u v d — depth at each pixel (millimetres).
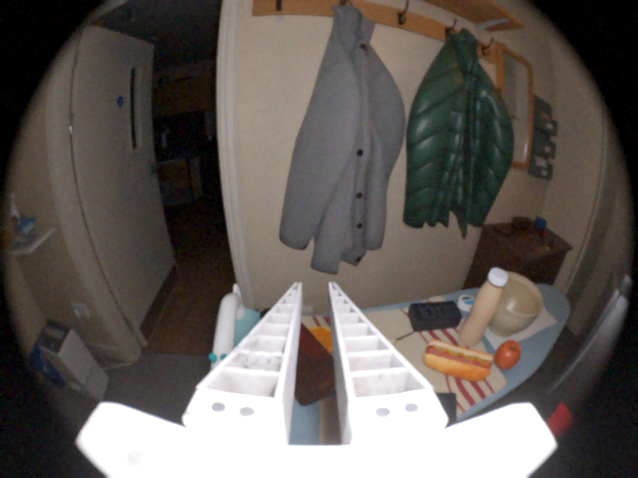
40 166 545
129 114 1091
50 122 473
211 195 3396
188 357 1289
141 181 1374
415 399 51
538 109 769
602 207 676
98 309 929
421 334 488
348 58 551
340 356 79
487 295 387
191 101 3586
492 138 671
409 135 675
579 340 654
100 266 1056
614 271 522
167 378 1116
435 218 855
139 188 1354
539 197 1066
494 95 587
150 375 1100
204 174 3264
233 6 506
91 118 741
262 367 78
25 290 721
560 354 1029
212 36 2326
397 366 73
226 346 316
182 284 1938
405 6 573
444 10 574
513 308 484
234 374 65
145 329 1305
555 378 718
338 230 748
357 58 553
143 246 1415
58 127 532
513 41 621
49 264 763
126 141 1128
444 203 853
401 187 911
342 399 67
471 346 432
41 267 752
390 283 1120
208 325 1560
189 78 3423
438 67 575
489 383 341
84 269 831
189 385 1110
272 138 764
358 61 553
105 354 1095
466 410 303
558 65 611
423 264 1103
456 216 952
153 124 3263
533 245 842
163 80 3293
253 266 967
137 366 1129
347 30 532
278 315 110
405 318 536
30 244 520
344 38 553
